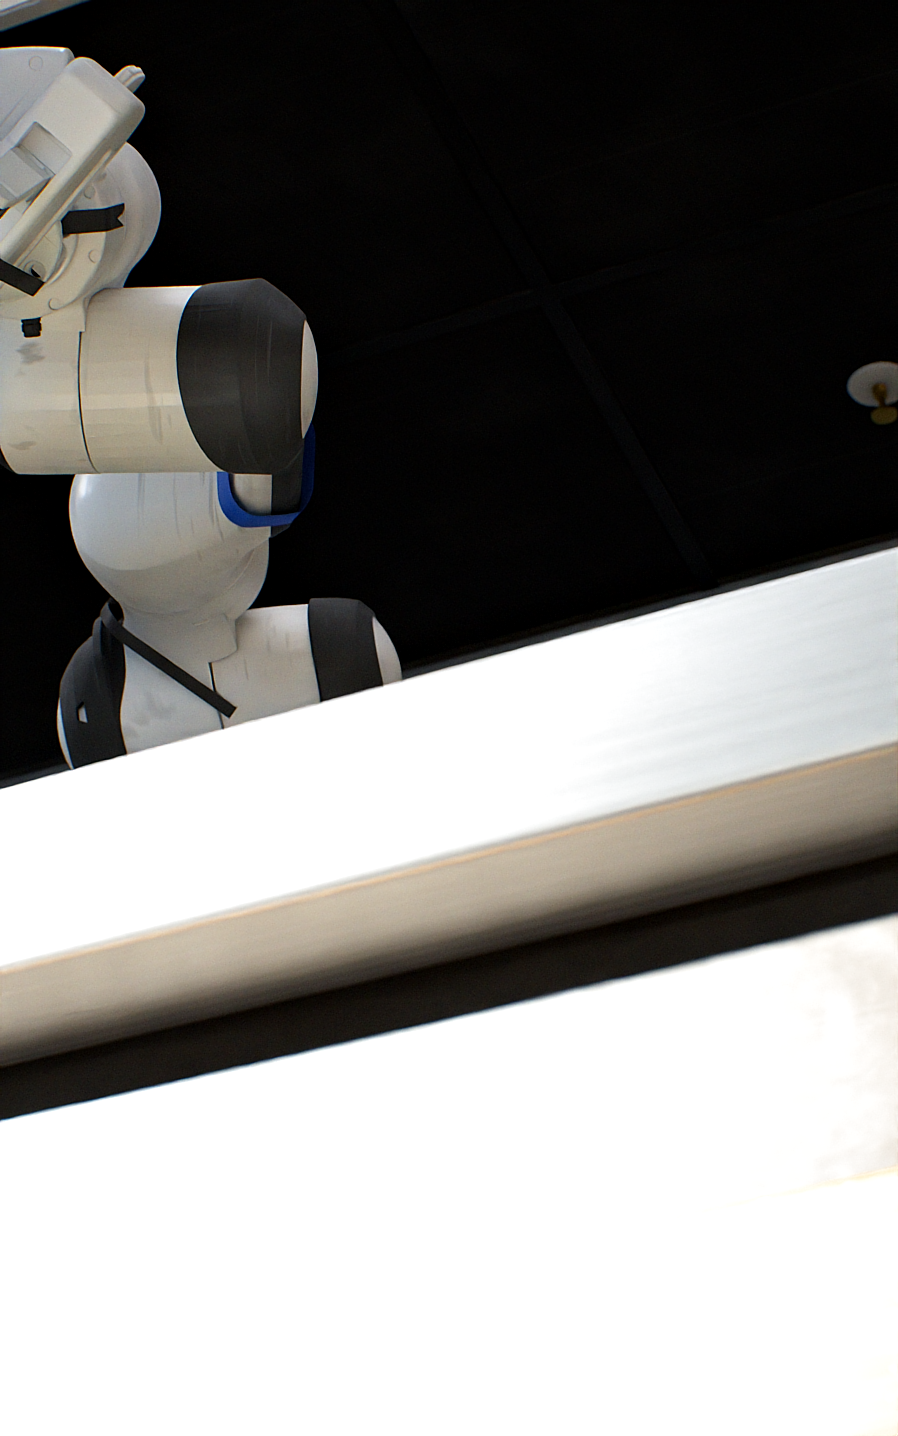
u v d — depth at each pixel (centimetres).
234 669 185.6
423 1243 71.4
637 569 383.6
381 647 187.8
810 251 336.4
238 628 187.4
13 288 140.4
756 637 70.9
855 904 71.9
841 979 71.0
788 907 72.6
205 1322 70.7
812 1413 63.7
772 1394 64.3
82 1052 78.3
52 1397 71.1
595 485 369.3
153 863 74.2
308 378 152.2
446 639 394.0
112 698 186.1
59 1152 76.9
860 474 369.6
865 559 70.9
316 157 320.9
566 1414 65.9
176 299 151.9
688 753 69.9
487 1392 66.9
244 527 168.6
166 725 185.6
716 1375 65.0
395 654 189.6
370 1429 67.5
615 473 367.5
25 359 151.0
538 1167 71.4
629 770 70.3
